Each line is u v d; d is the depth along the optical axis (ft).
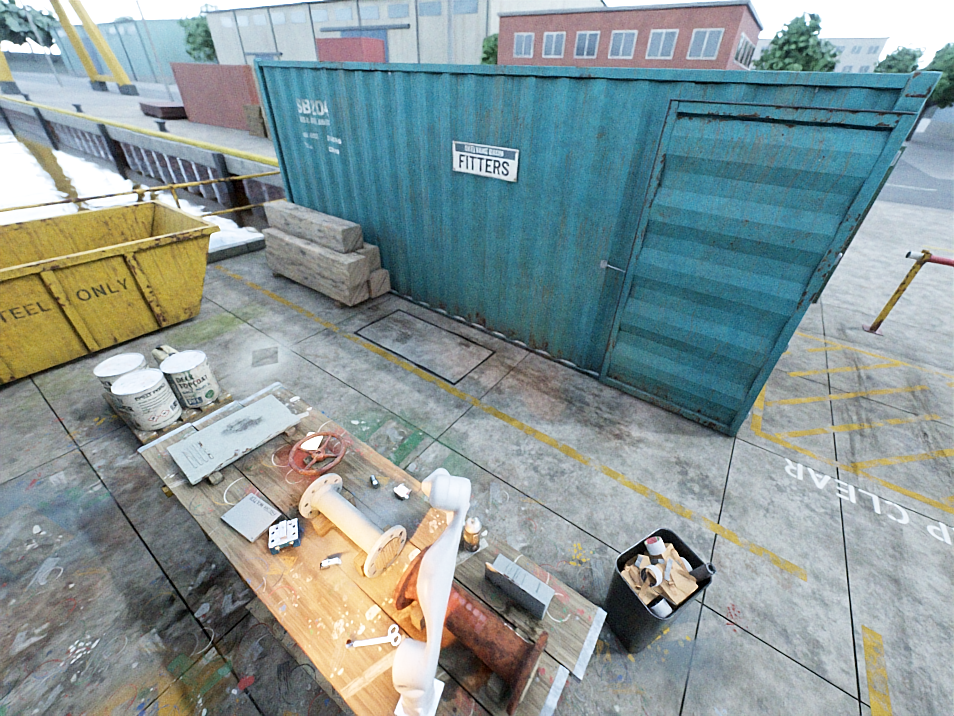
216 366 11.758
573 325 11.912
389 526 4.940
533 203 10.898
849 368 13.105
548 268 11.472
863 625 6.659
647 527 7.996
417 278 15.050
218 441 6.089
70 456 8.837
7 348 10.237
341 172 14.870
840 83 6.502
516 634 3.815
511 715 3.420
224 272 17.272
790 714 5.655
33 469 8.532
